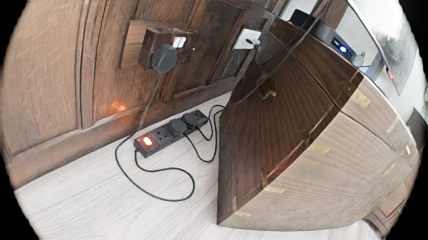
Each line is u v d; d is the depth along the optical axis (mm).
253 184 371
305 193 343
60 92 283
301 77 340
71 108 329
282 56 445
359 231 567
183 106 734
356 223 609
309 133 270
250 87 592
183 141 642
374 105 211
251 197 357
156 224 390
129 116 504
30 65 192
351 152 270
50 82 251
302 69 344
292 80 369
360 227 591
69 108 324
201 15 461
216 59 716
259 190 341
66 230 258
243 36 710
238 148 515
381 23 258
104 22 273
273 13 823
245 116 550
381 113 219
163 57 373
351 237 529
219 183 549
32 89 219
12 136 198
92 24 252
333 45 438
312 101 287
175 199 461
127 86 438
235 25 635
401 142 261
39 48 193
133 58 384
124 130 524
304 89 319
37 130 267
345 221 517
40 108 254
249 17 687
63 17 202
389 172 330
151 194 442
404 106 651
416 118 509
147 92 520
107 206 367
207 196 513
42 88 240
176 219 422
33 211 222
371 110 217
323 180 317
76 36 248
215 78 825
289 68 395
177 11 402
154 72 489
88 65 298
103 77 360
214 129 759
